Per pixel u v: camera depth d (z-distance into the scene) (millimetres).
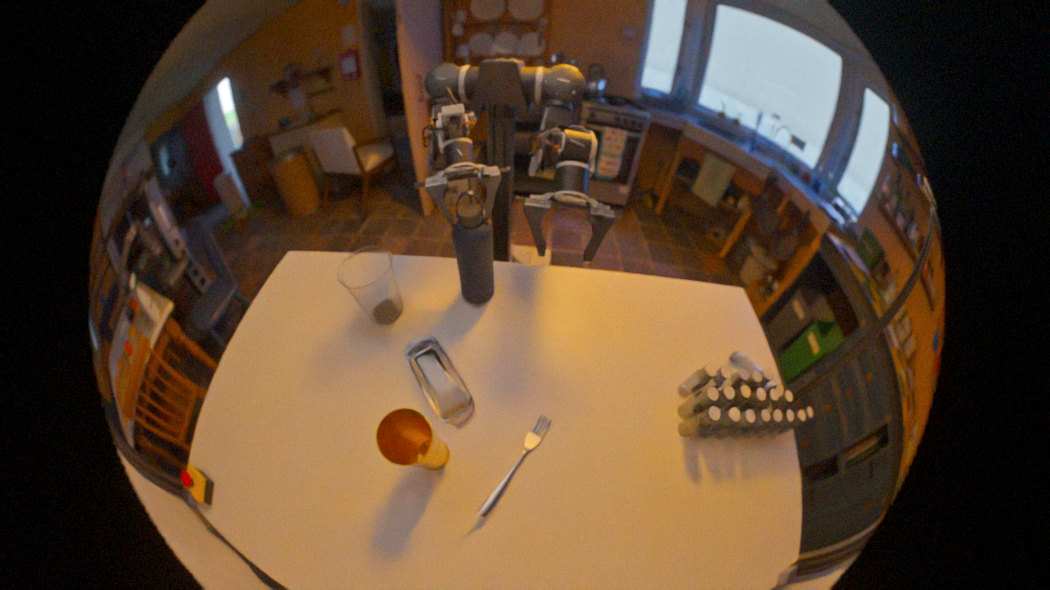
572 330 575
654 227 2208
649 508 343
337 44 1560
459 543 310
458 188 2019
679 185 2306
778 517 267
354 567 250
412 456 368
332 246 1924
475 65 1846
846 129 723
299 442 378
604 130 1657
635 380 502
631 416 454
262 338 512
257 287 1619
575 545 311
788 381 1140
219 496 237
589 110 1600
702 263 1943
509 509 352
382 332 553
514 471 393
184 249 875
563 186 409
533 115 2184
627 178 1969
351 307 591
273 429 381
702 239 2160
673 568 261
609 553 298
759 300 1560
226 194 2252
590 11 1377
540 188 2183
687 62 1593
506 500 361
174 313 1342
